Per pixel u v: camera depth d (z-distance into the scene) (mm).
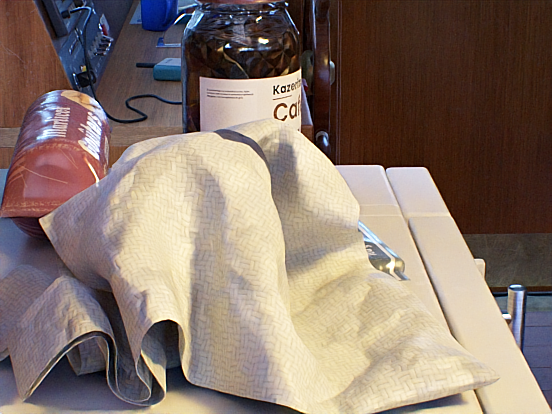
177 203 628
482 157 3778
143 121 2079
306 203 690
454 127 3749
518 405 601
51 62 2015
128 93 2263
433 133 3752
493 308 711
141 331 563
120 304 578
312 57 3063
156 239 605
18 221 787
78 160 784
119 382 597
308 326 673
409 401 580
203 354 614
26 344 605
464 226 3836
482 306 714
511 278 3886
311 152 698
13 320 650
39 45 2007
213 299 618
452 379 584
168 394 607
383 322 652
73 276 658
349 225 690
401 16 3653
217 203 625
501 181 3800
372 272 697
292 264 730
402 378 582
